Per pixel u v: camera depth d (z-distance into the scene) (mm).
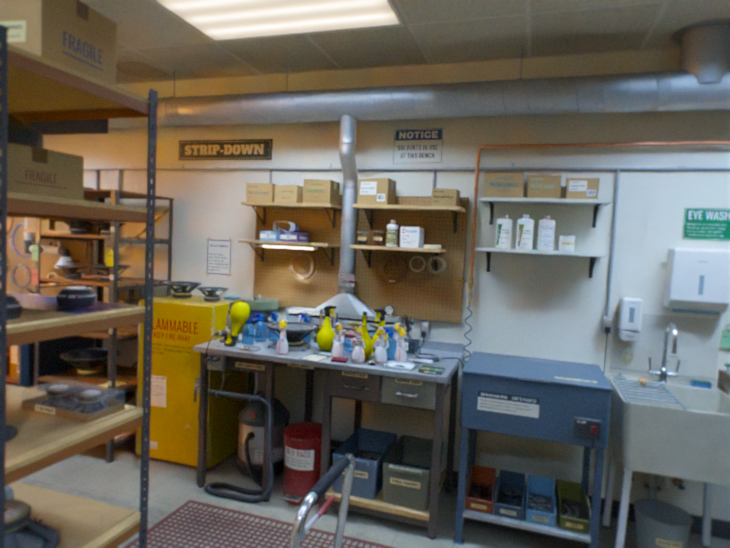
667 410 2455
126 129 4103
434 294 3357
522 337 3227
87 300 1777
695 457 2438
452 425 3287
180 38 3097
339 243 3548
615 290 3051
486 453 3327
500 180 3030
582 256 3099
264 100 3385
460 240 3290
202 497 3101
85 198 4095
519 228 3030
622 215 3022
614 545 2800
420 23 2729
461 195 3307
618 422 2674
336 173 3566
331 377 2894
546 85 2848
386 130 3442
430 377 2686
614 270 3048
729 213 2854
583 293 3106
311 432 3084
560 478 3192
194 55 3374
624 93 2730
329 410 2925
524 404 2598
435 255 3339
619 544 2578
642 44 2871
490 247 3264
